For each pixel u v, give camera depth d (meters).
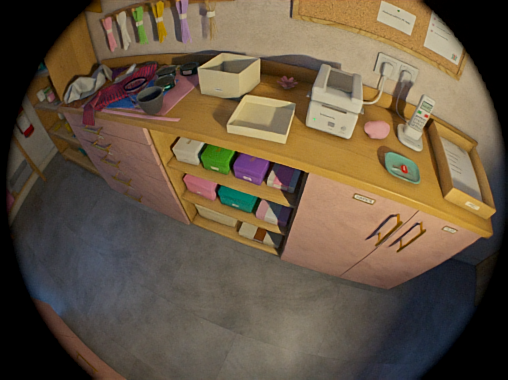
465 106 0.508
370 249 0.776
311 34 0.608
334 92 0.497
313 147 0.561
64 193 1.525
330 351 0.960
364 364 0.881
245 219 1.034
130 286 1.148
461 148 0.600
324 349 0.970
